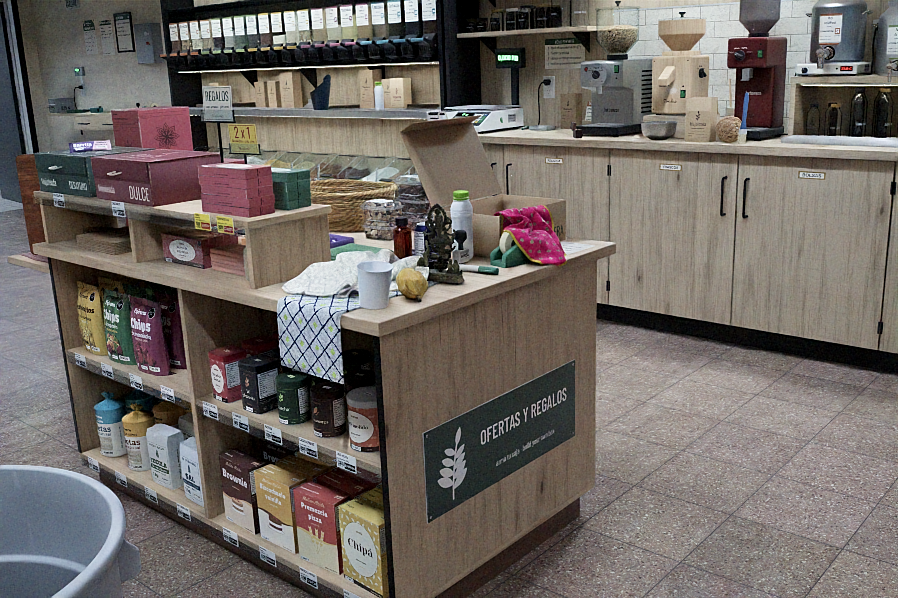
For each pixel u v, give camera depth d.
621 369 3.775
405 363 1.870
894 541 2.383
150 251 2.395
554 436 2.354
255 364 2.189
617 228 4.239
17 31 8.643
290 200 2.116
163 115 2.755
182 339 2.539
